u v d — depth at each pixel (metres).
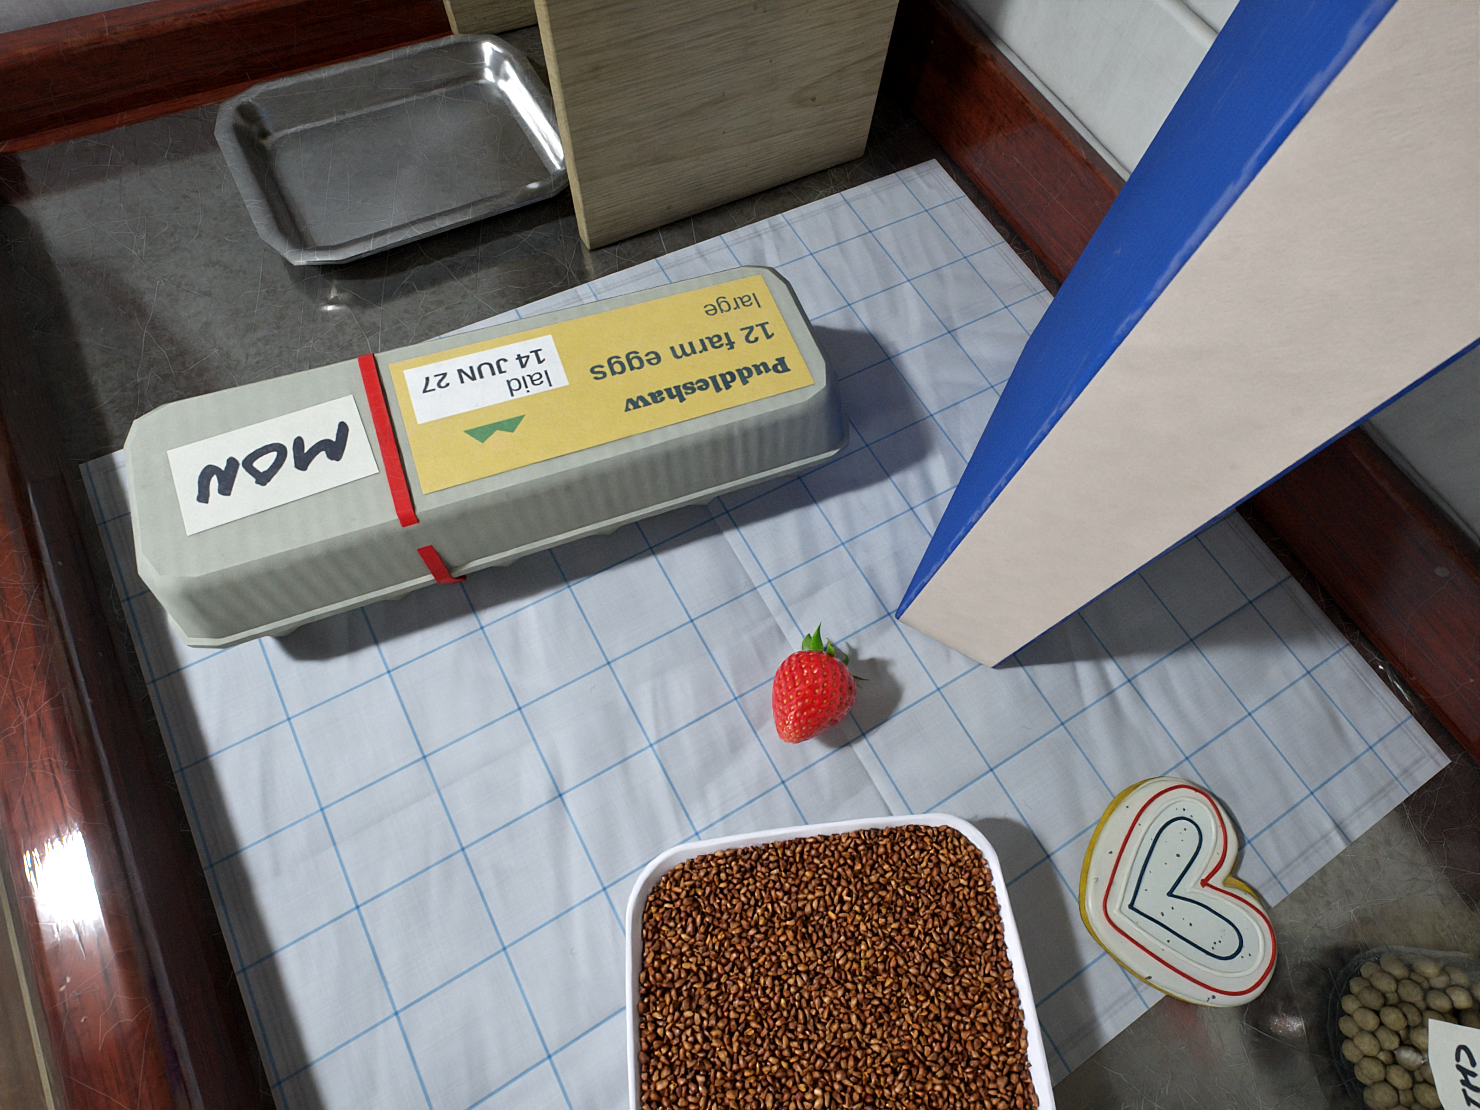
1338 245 0.131
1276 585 0.395
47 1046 0.985
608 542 0.368
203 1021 0.264
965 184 0.488
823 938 0.277
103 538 0.344
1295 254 0.136
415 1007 0.287
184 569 0.272
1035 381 0.281
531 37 0.502
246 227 0.420
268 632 0.302
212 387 0.380
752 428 0.322
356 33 0.472
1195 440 0.183
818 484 0.391
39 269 0.397
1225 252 0.142
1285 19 0.161
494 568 0.357
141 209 0.418
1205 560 0.396
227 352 0.388
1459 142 0.112
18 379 0.351
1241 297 0.147
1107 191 0.402
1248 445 0.177
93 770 0.275
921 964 0.275
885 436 0.407
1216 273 0.146
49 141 0.430
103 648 0.313
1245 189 0.131
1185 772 0.351
